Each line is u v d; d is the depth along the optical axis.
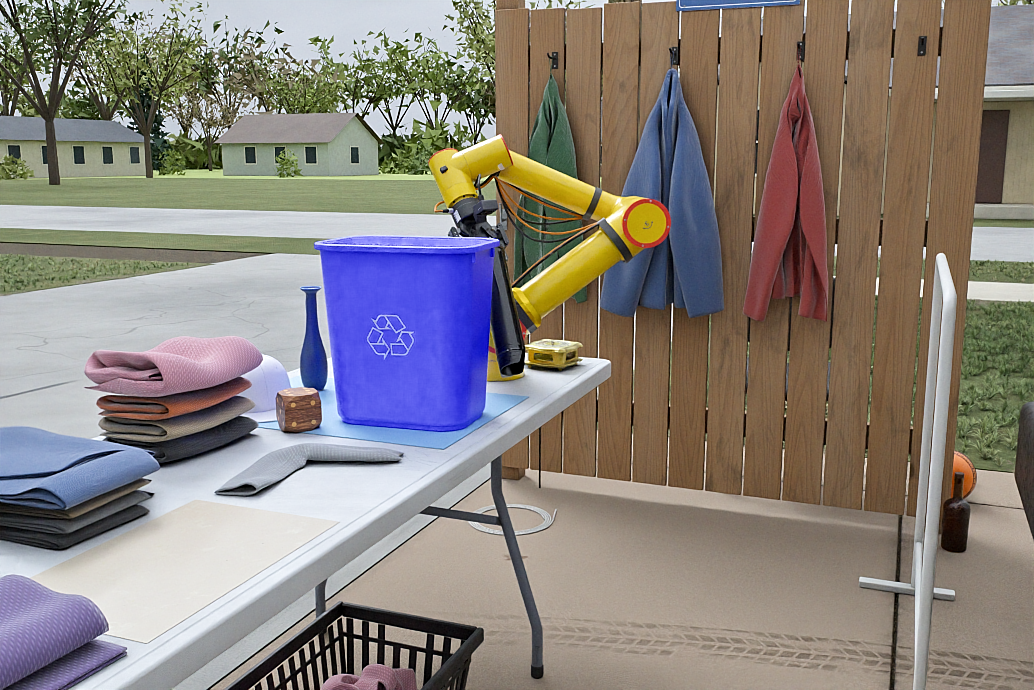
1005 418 4.905
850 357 3.418
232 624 1.215
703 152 3.485
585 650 2.621
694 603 2.897
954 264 3.245
